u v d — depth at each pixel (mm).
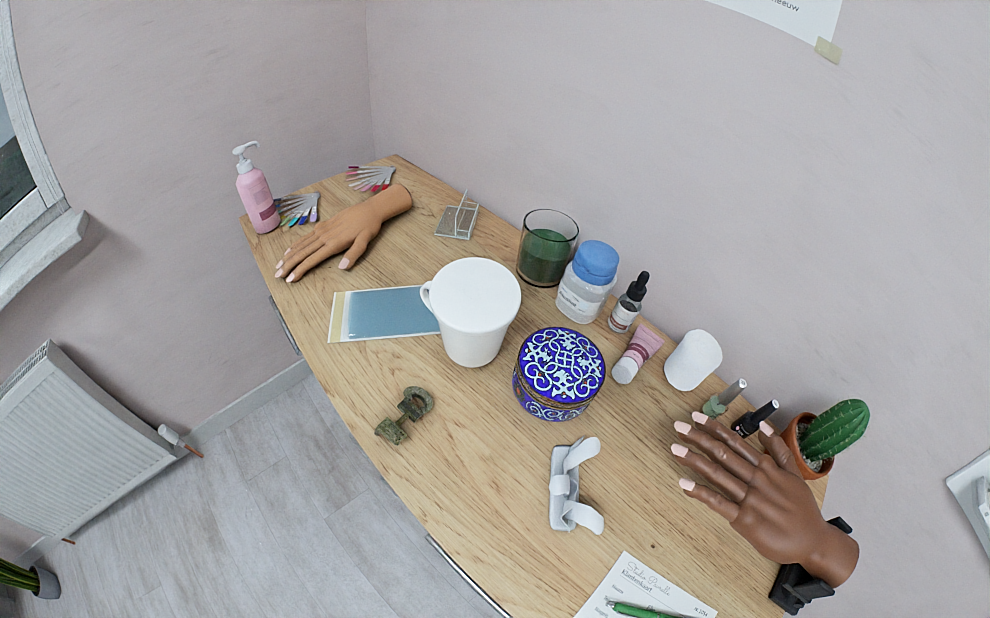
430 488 307
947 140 83
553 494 279
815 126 203
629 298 416
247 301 859
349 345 412
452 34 482
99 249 434
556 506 300
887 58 103
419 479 312
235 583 651
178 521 724
